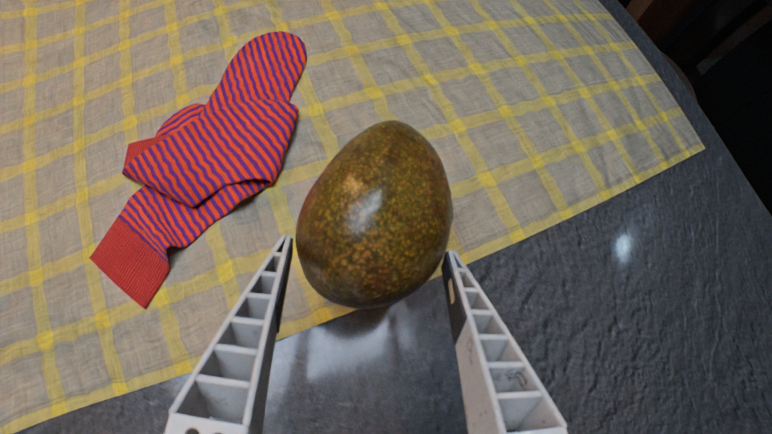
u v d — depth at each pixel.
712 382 0.291
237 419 0.128
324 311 0.276
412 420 0.259
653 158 0.372
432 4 0.406
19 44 0.329
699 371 0.294
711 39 1.538
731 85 1.177
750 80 1.114
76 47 0.336
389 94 0.351
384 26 0.383
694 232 0.348
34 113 0.303
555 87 0.384
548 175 0.343
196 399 0.115
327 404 0.257
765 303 0.330
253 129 0.310
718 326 0.313
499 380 0.142
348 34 0.373
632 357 0.292
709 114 1.301
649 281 0.320
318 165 0.318
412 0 0.404
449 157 0.335
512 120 0.359
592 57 0.414
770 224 0.371
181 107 0.320
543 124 0.363
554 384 0.278
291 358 0.265
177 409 0.102
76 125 0.304
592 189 0.344
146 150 0.286
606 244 0.327
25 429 0.216
